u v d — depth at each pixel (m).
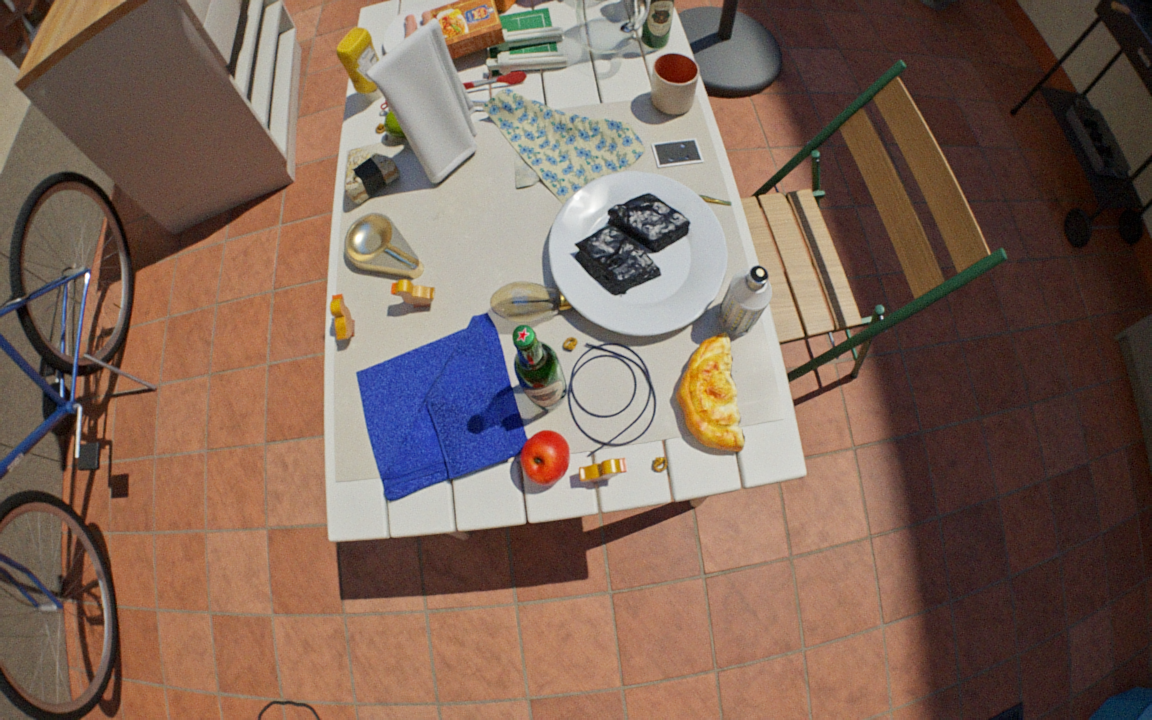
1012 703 1.183
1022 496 1.373
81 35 0.928
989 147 1.761
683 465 0.751
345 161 0.932
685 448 0.758
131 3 0.940
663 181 0.855
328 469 0.768
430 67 0.747
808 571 1.366
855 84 1.850
